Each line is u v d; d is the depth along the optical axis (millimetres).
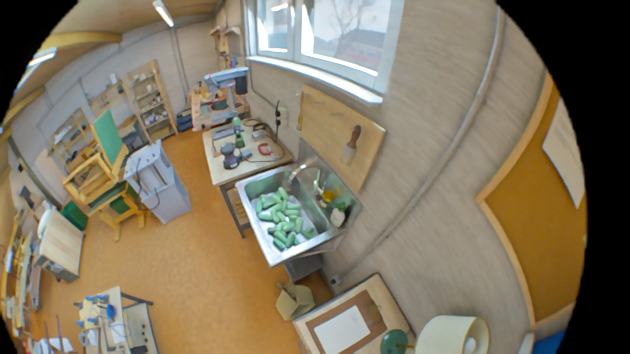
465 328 217
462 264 325
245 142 1299
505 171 147
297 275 1242
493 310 204
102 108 1688
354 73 478
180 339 1197
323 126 700
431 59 193
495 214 200
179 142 2880
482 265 256
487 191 206
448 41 119
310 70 612
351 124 544
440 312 423
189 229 1837
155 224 1865
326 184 924
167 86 2335
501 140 138
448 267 378
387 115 417
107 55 948
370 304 660
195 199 2073
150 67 1794
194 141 2847
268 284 1541
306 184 1047
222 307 1407
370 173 603
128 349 678
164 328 1230
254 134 1273
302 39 583
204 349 1177
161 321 1264
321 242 845
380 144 499
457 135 235
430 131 313
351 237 904
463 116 207
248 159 1178
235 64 1391
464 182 273
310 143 866
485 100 131
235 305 1425
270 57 964
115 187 1442
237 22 939
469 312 295
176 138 2987
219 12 1181
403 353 514
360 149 562
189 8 1003
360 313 652
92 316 696
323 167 882
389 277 690
